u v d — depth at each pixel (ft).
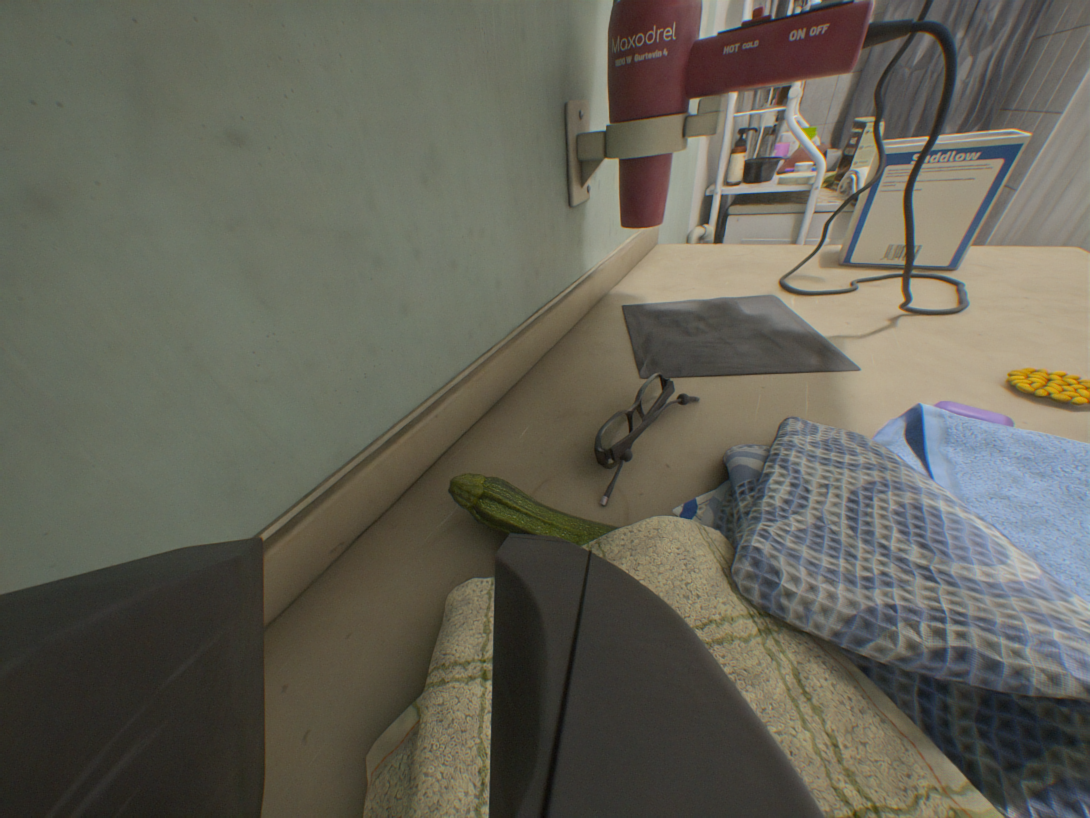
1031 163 5.853
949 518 0.541
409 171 0.823
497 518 0.757
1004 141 1.403
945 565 0.481
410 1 0.741
